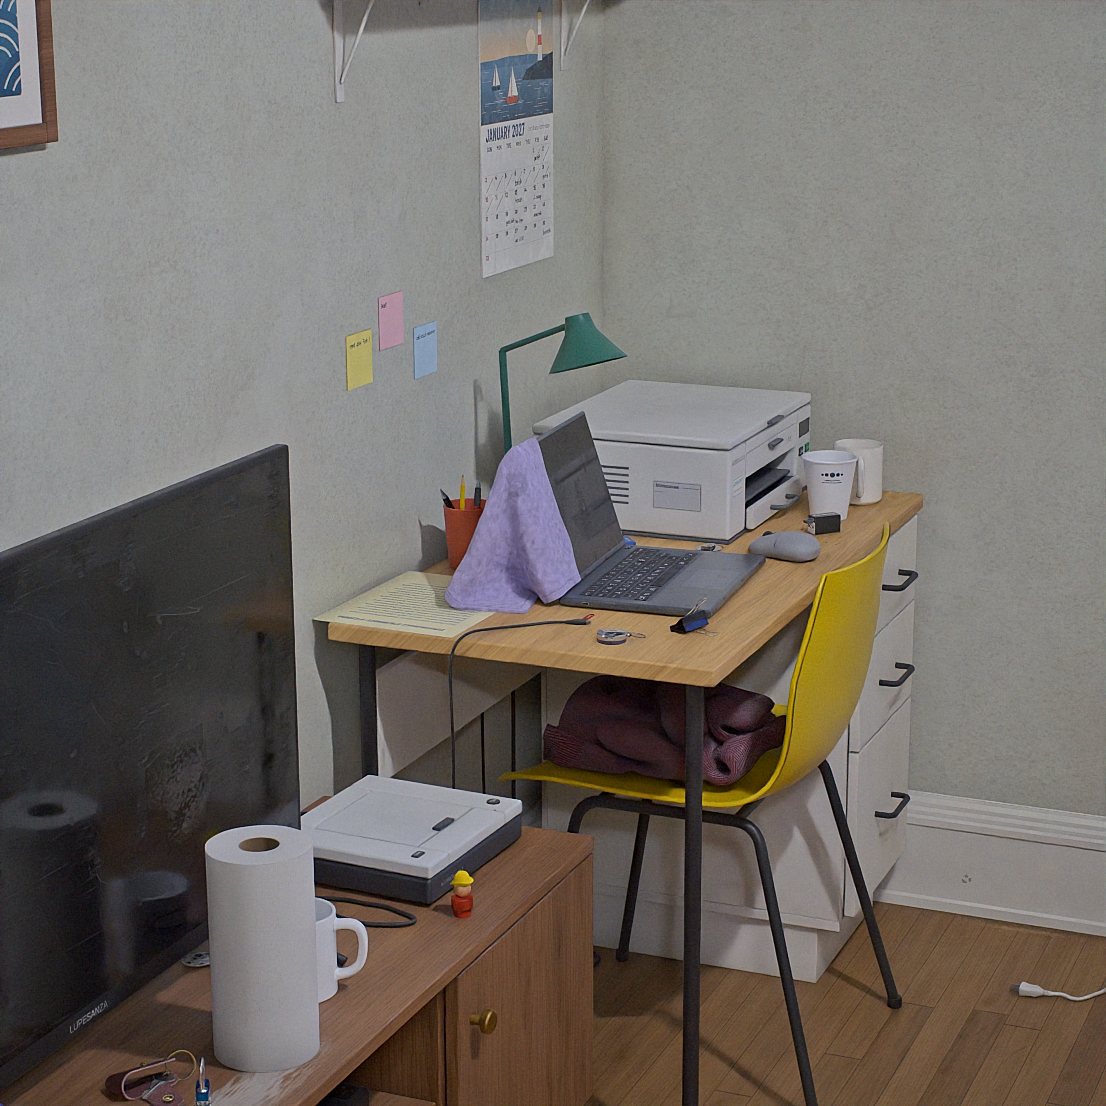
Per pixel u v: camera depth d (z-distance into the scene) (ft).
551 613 10.859
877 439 13.254
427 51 11.327
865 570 11.066
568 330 11.437
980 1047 12.024
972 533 13.167
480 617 10.794
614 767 11.402
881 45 12.732
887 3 12.667
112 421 9.149
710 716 11.552
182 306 9.534
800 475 12.977
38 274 8.615
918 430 13.150
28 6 8.341
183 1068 8.139
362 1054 8.303
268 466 8.770
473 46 11.788
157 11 9.166
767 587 11.271
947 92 12.653
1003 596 13.181
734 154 13.193
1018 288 12.749
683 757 11.244
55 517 8.859
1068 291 12.648
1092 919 13.360
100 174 8.916
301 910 8.034
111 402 9.130
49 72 8.460
